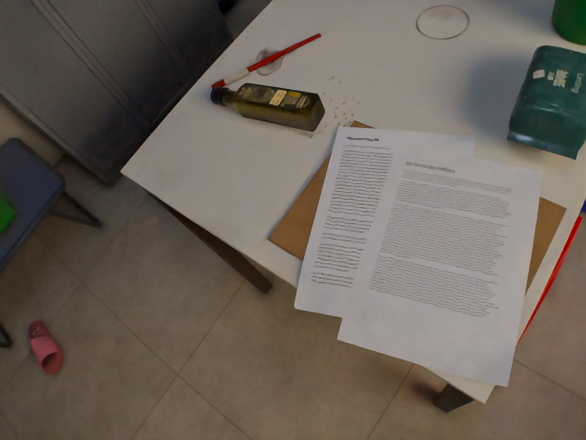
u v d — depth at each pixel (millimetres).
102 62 1491
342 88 721
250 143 718
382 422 1135
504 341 480
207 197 691
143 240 1621
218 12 1819
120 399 1353
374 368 1206
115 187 1787
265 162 692
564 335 1108
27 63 1268
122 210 1718
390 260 560
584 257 1183
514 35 682
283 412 1213
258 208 656
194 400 1293
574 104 518
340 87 724
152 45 1632
